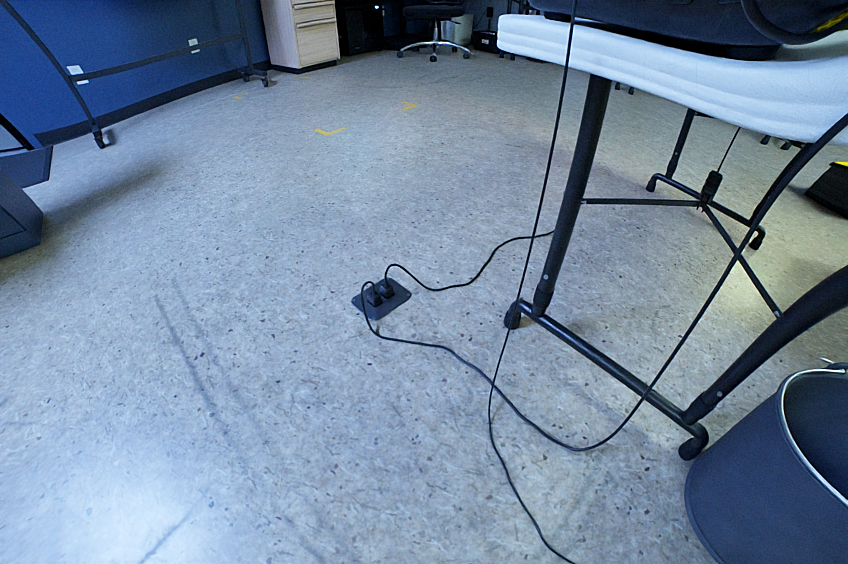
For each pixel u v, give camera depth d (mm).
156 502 534
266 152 1560
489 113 1870
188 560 471
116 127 2231
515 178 1328
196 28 2370
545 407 679
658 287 907
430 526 532
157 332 822
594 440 622
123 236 1139
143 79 2310
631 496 537
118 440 612
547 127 1739
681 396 669
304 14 2415
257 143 1650
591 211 1172
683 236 1080
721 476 435
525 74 2638
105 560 463
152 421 650
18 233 1072
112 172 1587
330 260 1003
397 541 515
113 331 822
